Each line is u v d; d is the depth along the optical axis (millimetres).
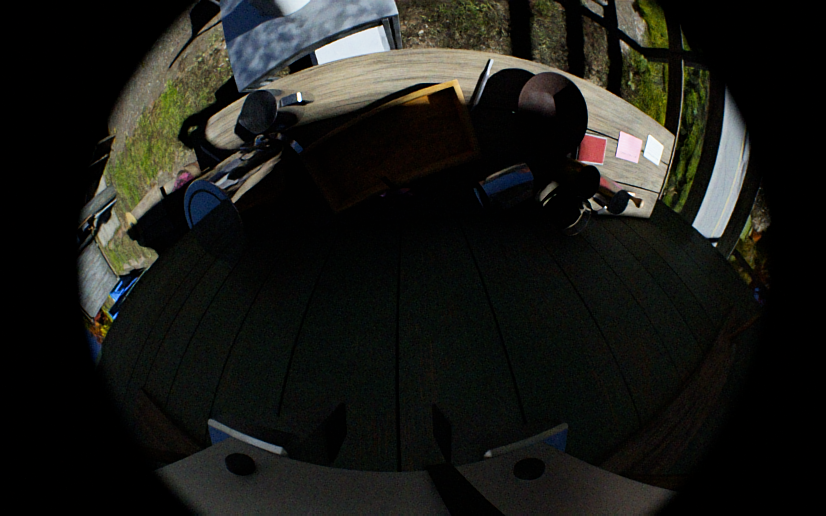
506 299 281
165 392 100
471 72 266
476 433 52
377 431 154
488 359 214
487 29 613
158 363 131
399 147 351
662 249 347
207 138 249
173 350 169
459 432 55
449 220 460
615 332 207
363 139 334
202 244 217
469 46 700
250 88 280
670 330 174
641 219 491
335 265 356
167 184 626
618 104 259
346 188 395
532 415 154
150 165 594
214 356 190
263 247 423
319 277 338
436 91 267
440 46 703
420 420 164
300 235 450
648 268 298
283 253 395
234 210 195
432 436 150
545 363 199
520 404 170
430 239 404
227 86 580
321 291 307
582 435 120
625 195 334
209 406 127
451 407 84
